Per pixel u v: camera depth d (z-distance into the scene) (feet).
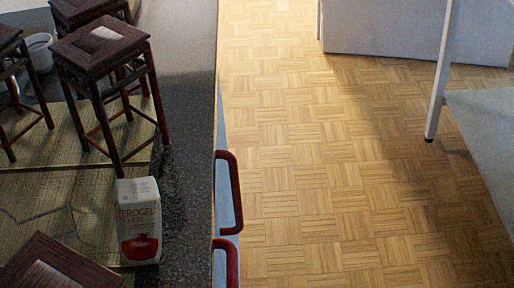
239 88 7.663
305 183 6.208
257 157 6.576
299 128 6.943
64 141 2.359
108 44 1.904
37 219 2.007
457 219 5.650
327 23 7.866
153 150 2.300
